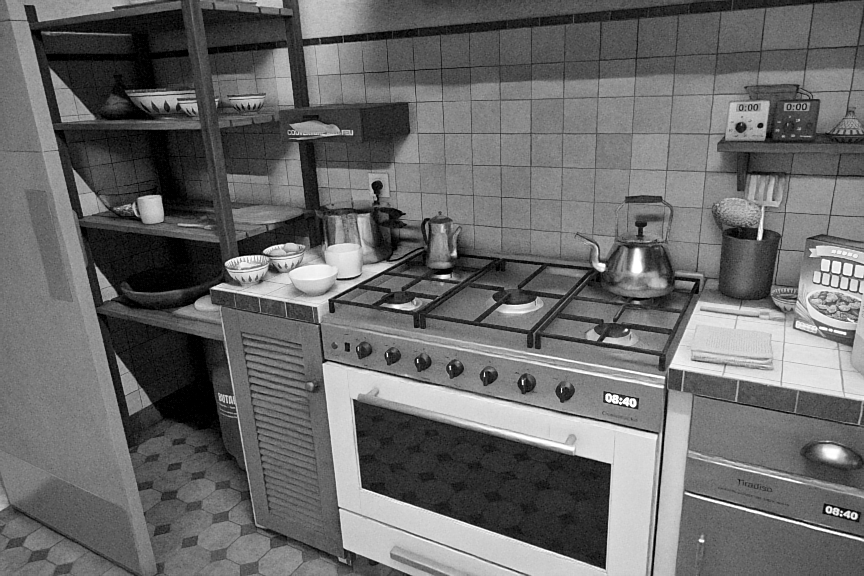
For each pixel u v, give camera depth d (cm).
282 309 177.3
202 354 302.3
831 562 122.7
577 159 185.2
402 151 213.9
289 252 201.4
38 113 152.3
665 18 162.7
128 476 186.7
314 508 198.6
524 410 145.0
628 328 145.5
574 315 151.6
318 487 195.0
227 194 198.6
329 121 191.1
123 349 273.3
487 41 187.7
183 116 224.7
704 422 126.7
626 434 133.9
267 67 231.5
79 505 205.2
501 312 167.3
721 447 126.5
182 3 179.7
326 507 194.7
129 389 278.3
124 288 245.3
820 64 149.5
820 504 120.8
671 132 170.3
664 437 134.6
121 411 267.4
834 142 138.1
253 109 219.7
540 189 193.7
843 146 135.9
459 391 154.8
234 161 254.4
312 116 188.9
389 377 163.8
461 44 192.0
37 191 160.6
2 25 146.7
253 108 219.2
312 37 218.2
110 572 203.3
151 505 234.9
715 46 159.0
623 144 177.4
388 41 203.9
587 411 138.6
